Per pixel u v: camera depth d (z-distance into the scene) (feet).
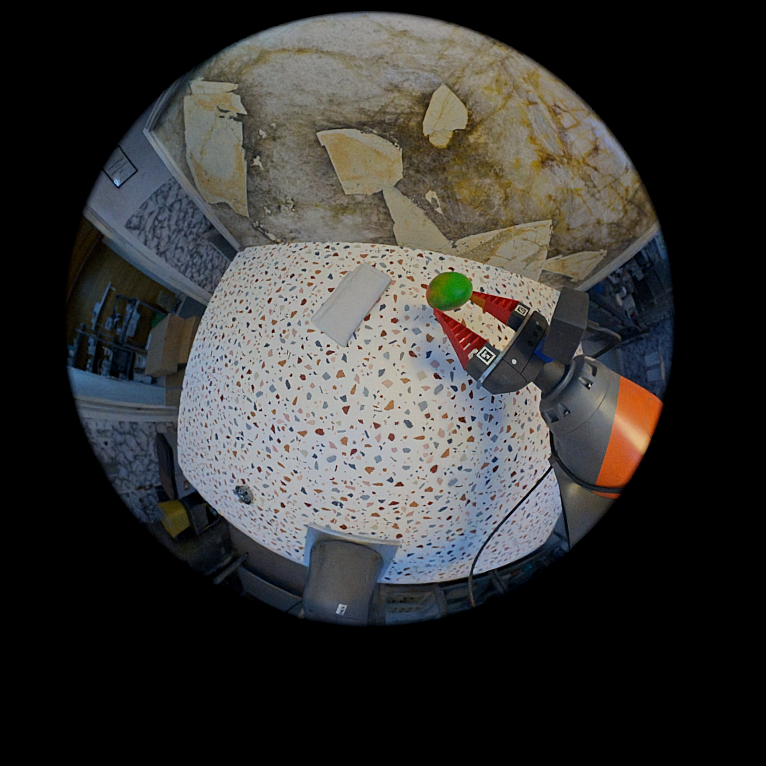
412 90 0.312
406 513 0.716
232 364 1.361
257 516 0.626
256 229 1.749
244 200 1.255
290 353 1.375
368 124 0.601
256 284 1.764
